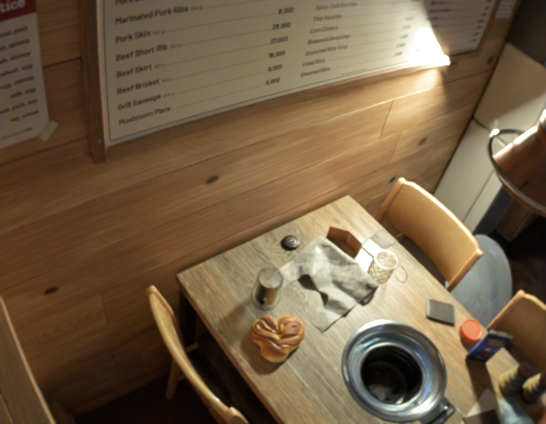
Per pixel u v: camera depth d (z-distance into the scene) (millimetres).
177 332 1437
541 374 1209
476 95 2009
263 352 1241
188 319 1517
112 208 1070
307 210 1698
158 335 1615
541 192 695
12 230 910
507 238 2718
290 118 1275
